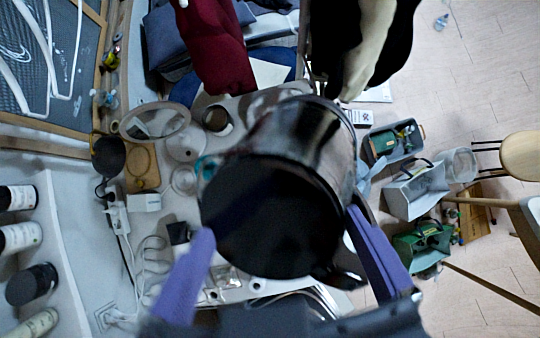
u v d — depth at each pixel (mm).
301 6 576
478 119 1354
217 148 764
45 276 334
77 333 345
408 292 95
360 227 173
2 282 353
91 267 588
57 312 353
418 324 67
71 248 525
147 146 772
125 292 715
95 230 688
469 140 1355
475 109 1362
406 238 1210
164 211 766
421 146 1290
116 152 577
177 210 762
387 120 1446
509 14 1392
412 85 1442
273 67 1211
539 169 892
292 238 199
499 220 1276
